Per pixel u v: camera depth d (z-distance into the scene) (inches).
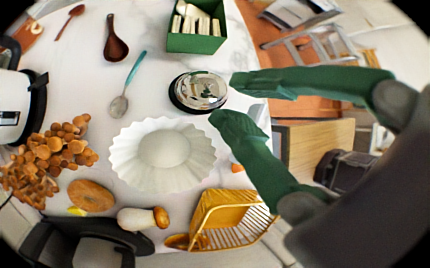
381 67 29.82
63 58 4.75
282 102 52.31
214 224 10.01
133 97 6.97
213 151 6.51
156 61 6.88
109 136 6.94
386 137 35.66
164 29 6.40
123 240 6.55
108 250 4.71
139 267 7.00
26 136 4.36
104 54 5.41
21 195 2.53
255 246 10.88
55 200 5.88
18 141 4.11
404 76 20.05
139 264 7.55
